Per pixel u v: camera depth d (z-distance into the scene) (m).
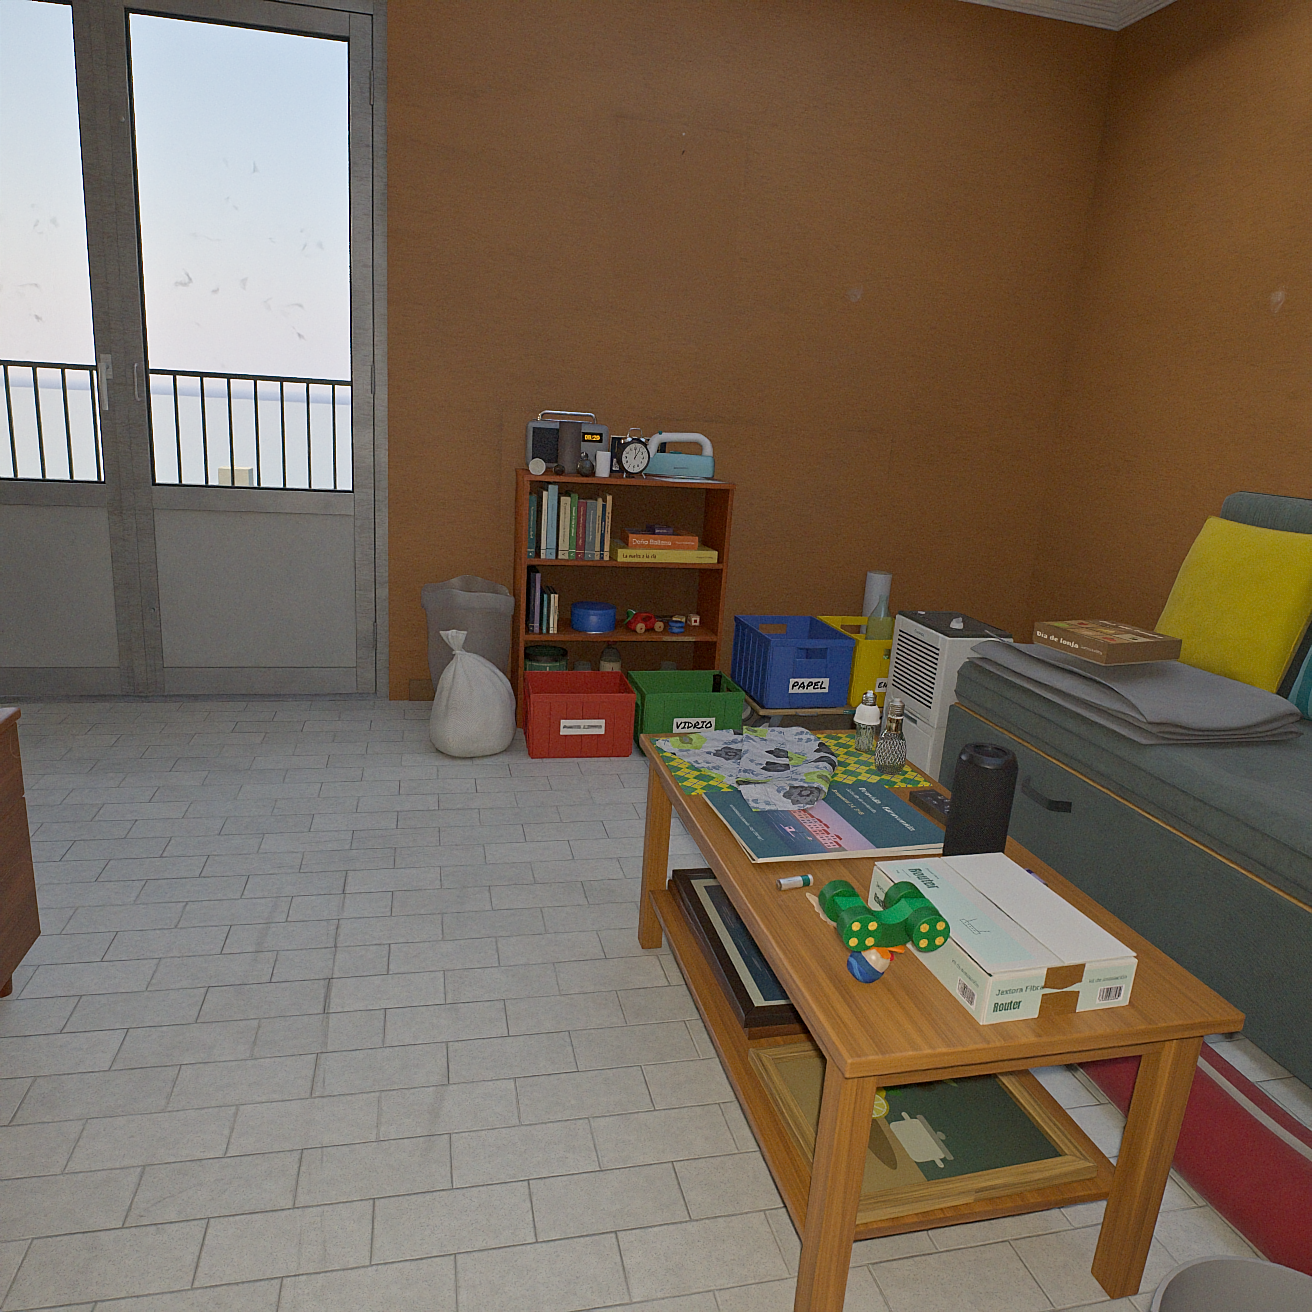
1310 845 1.464
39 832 2.098
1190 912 1.694
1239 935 1.590
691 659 3.327
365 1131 1.309
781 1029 1.362
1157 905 1.771
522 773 2.617
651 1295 1.091
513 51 2.752
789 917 1.138
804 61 2.940
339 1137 1.295
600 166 2.886
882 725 2.875
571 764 2.706
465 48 2.722
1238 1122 1.257
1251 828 1.564
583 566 3.154
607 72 2.822
